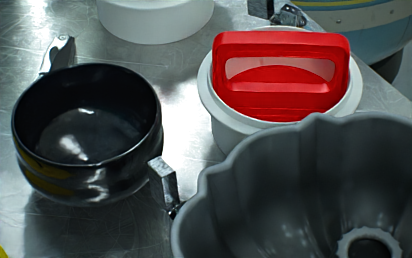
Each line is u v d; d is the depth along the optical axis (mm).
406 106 872
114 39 948
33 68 922
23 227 788
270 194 758
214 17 967
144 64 921
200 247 702
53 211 799
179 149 844
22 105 789
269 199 759
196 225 689
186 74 910
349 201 769
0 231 786
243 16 967
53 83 812
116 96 831
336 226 767
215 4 981
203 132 857
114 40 947
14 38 954
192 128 861
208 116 871
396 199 763
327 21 1479
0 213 799
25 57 933
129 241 775
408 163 741
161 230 782
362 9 1471
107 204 767
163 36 934
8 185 820
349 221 767
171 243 655
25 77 914
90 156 822
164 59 926
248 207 745
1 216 797
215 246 716
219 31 952
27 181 773
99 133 833
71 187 746
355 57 920
